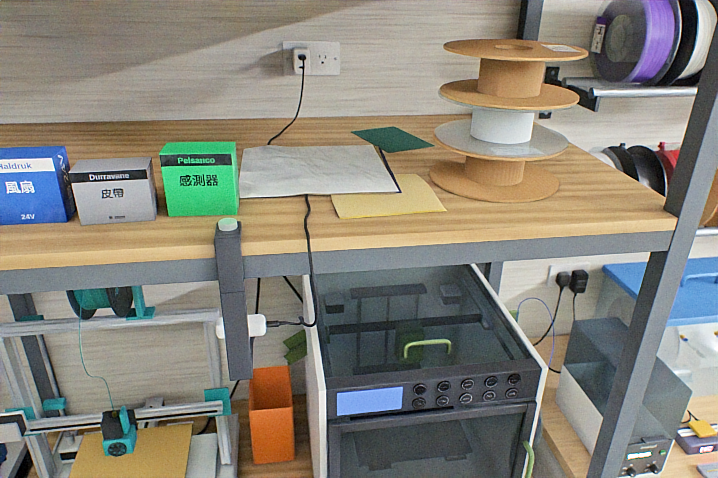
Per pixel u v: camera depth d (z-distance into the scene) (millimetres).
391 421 925
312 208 745
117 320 1048
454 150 780
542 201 785
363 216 721
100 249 627
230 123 1129
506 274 1488
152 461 1163
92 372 1406
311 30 1129
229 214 719
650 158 1217
